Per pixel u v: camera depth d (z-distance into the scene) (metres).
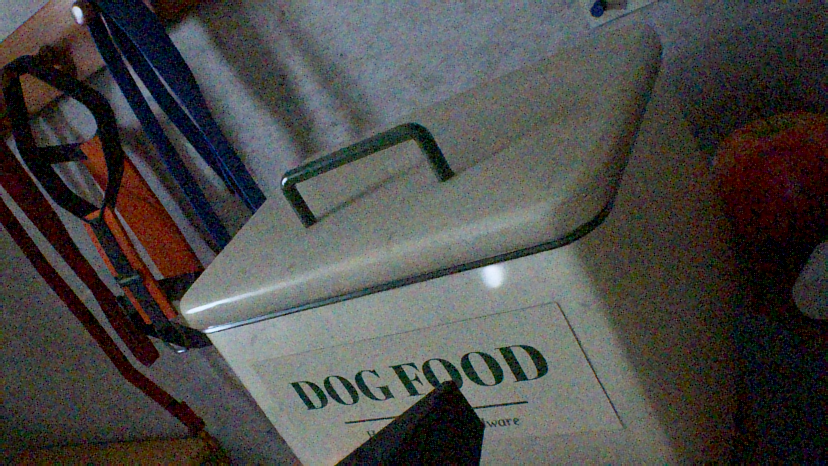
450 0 0.598
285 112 0.744
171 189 0.894
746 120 0.543
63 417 1.424
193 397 1.150
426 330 0.398
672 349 0.357
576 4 0.554
